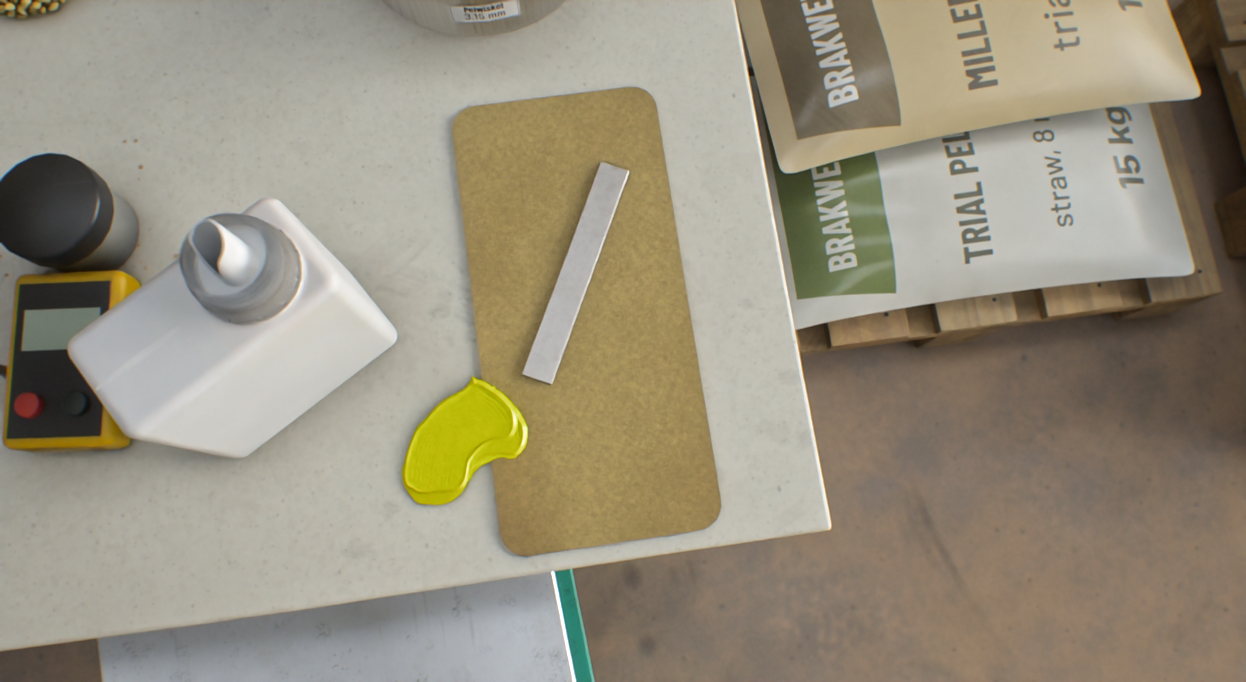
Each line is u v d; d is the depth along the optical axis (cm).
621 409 69.7
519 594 83.6
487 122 73.9
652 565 145.9
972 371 152.9
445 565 67.6
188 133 73.6
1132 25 128.5
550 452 68.9
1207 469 150.6
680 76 75.4
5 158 72.9
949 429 151.0
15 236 64.2
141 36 75.1
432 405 69.8
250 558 67.4
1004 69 124.9
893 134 125.5
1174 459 150.8
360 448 69.1
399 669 82.2
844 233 131.9
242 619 82.7
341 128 73.9
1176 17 161.5
